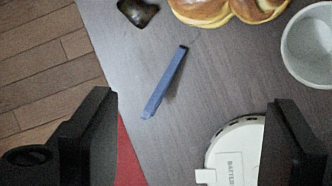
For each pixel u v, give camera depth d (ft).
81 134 0.325
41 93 4.815
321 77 1.555
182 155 1.939
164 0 1.841
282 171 0.350
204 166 1.837
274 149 0.386
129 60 1.905
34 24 4.699
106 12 1.886
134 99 1.930
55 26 4.667
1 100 4.900
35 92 4.824
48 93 4.802
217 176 1.796
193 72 1.872
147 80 1.908
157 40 1.873
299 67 1.641
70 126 0.337
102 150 0.378
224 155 1.777
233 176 1.786
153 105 1.740
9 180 0.273
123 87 1.929
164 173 1.965
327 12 1.565
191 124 1.910
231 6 1.683
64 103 4.793
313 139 0.337
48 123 4.859
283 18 1.781
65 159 0.326
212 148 1.800
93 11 1.894
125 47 1.899
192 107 1.897
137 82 1.916
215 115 1.887
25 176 0.279
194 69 1.869
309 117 1.829
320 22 1.749
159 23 1.860
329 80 1.504
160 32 1.865
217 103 1.878
